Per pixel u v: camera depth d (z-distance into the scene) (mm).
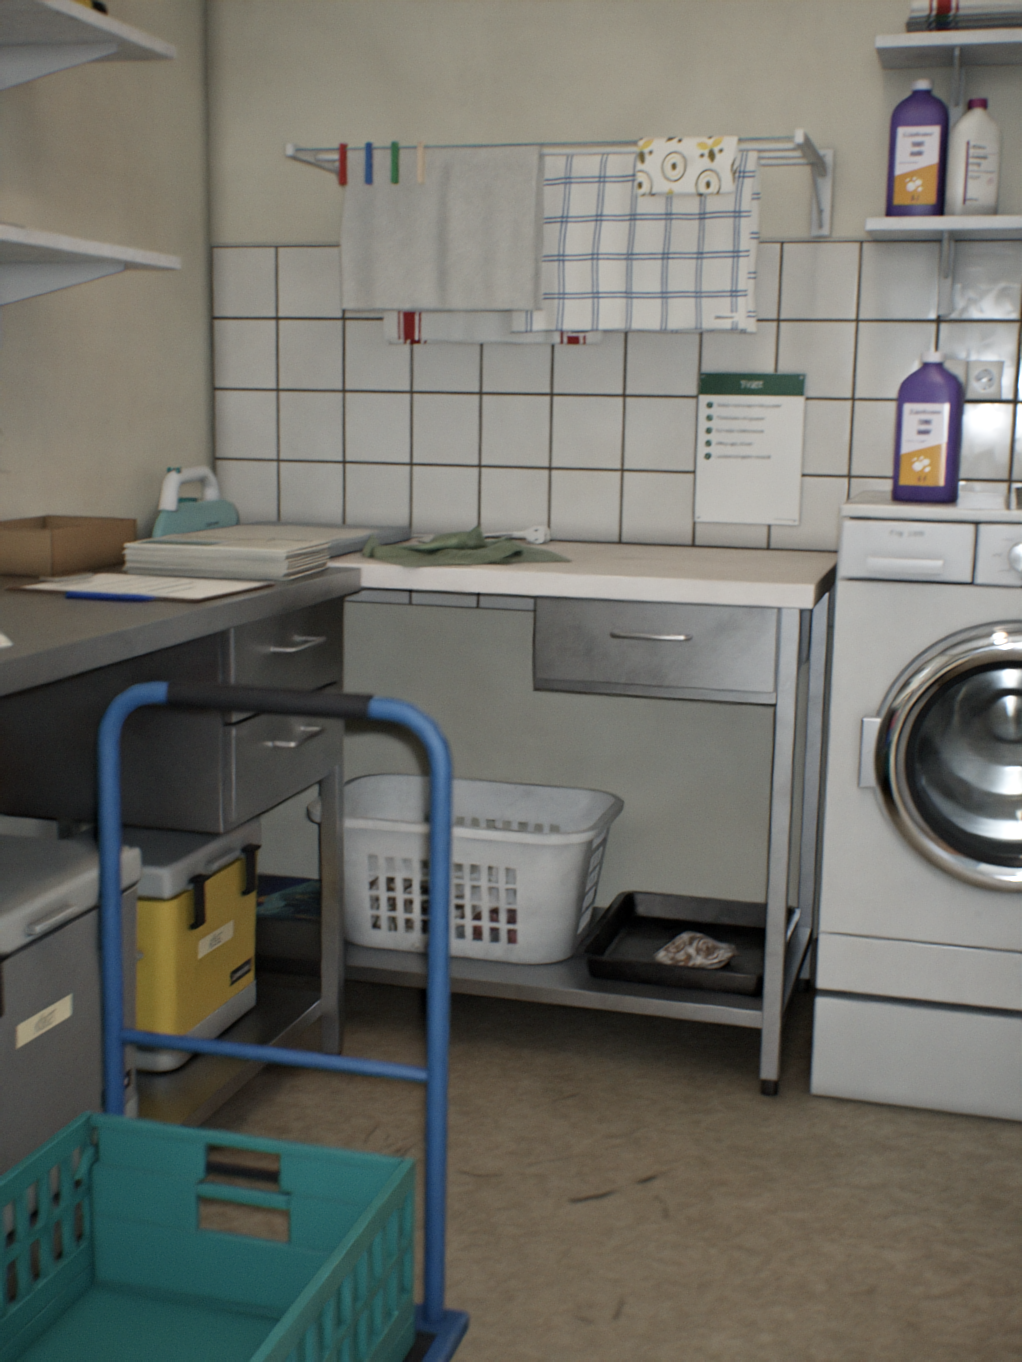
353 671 3642
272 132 3492
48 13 2463
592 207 3091
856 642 2766
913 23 2929
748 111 3224
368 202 3107
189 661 2466
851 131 3179
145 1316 1862
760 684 2790
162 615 2218
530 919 3110
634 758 3499
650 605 2820
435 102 3388
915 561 2690
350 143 3450
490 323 3279
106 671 2506
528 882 3086
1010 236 3063
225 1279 1873
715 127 3246
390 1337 1749
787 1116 2828
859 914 2840
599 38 3279
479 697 3571
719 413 3326
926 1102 2861
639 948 3242
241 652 2476
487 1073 2985
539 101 3331
